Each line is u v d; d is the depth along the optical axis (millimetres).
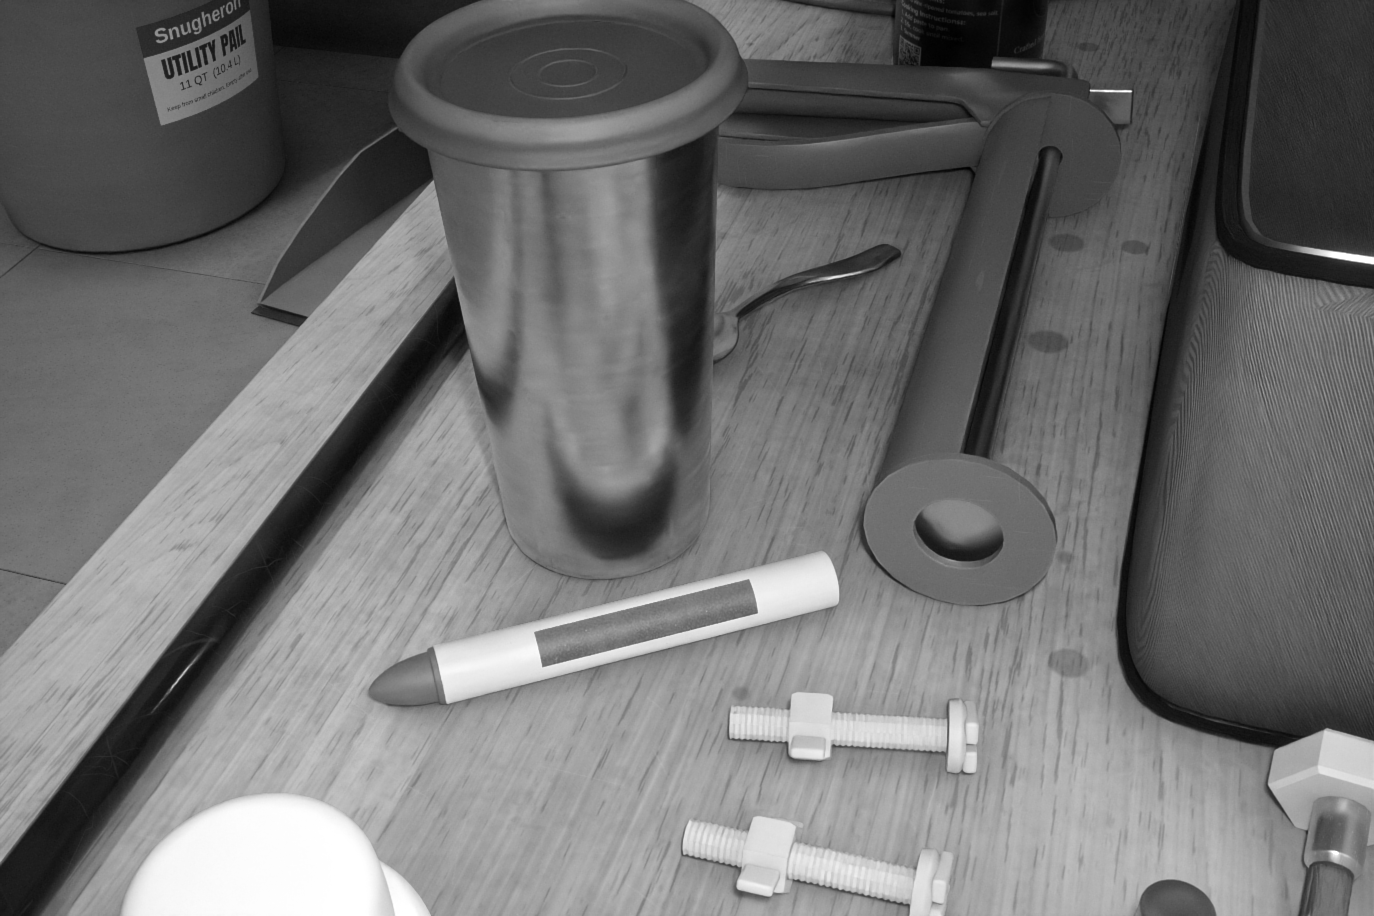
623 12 412
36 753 414
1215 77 715
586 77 385
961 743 386
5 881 363
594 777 401
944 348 463
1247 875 370
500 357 410
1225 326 329
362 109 1276
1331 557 346
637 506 440
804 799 393
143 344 1009
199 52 1031
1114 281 580
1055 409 518
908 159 618
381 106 1279
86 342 1014
